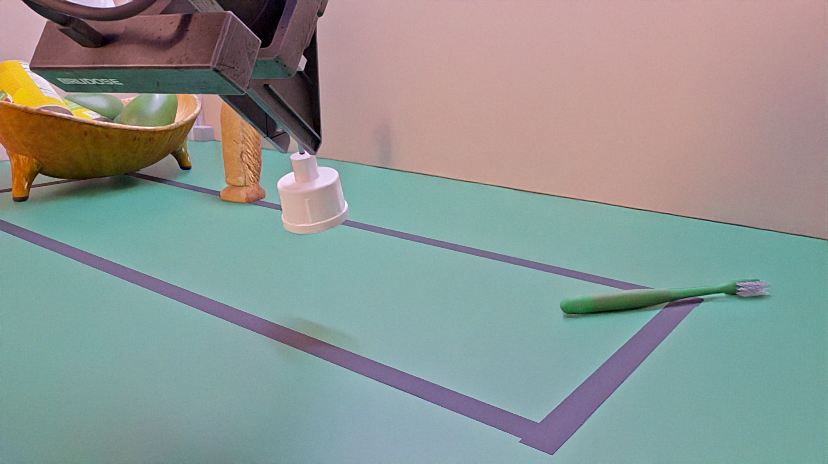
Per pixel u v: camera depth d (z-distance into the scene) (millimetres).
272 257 649
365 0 1046
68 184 938
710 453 354
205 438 359
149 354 451
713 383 426
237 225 754
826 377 436
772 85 739
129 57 327
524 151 936
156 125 918
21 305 527
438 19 975
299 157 471
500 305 543
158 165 1081
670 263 652
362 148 1112
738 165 777
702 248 701
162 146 929
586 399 404
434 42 987
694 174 808
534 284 591
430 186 966
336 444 356
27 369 428
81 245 675
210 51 307
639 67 820
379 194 912
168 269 612
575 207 861
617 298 529
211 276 596
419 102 1025
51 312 515
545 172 924
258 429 368
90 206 824
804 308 548
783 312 539
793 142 739
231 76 315
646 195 847
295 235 721
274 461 341
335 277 599
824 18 699
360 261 642
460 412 388
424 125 1028
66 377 419
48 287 564
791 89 729
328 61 1117
